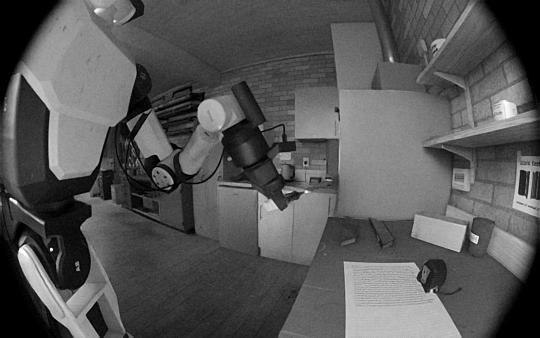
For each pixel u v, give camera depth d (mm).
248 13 1414
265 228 2003
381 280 318
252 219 2015
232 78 2726
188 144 412
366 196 771
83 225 2120
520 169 166
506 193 226
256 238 2023
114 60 182
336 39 1496
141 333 729
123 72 219
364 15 1243
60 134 126
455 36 229
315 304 276
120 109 249
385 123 711
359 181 781
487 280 170
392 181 717
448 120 570
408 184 685
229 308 1191
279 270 1806
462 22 168
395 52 913
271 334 944
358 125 764
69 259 162
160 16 1219
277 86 2436
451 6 269
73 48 92
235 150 361
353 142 780
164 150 452
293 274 1734
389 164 719
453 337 105
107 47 153
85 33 98
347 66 1494
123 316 809
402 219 702
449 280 241
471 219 391
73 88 122
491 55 191
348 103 772
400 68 820
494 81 222
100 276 249
